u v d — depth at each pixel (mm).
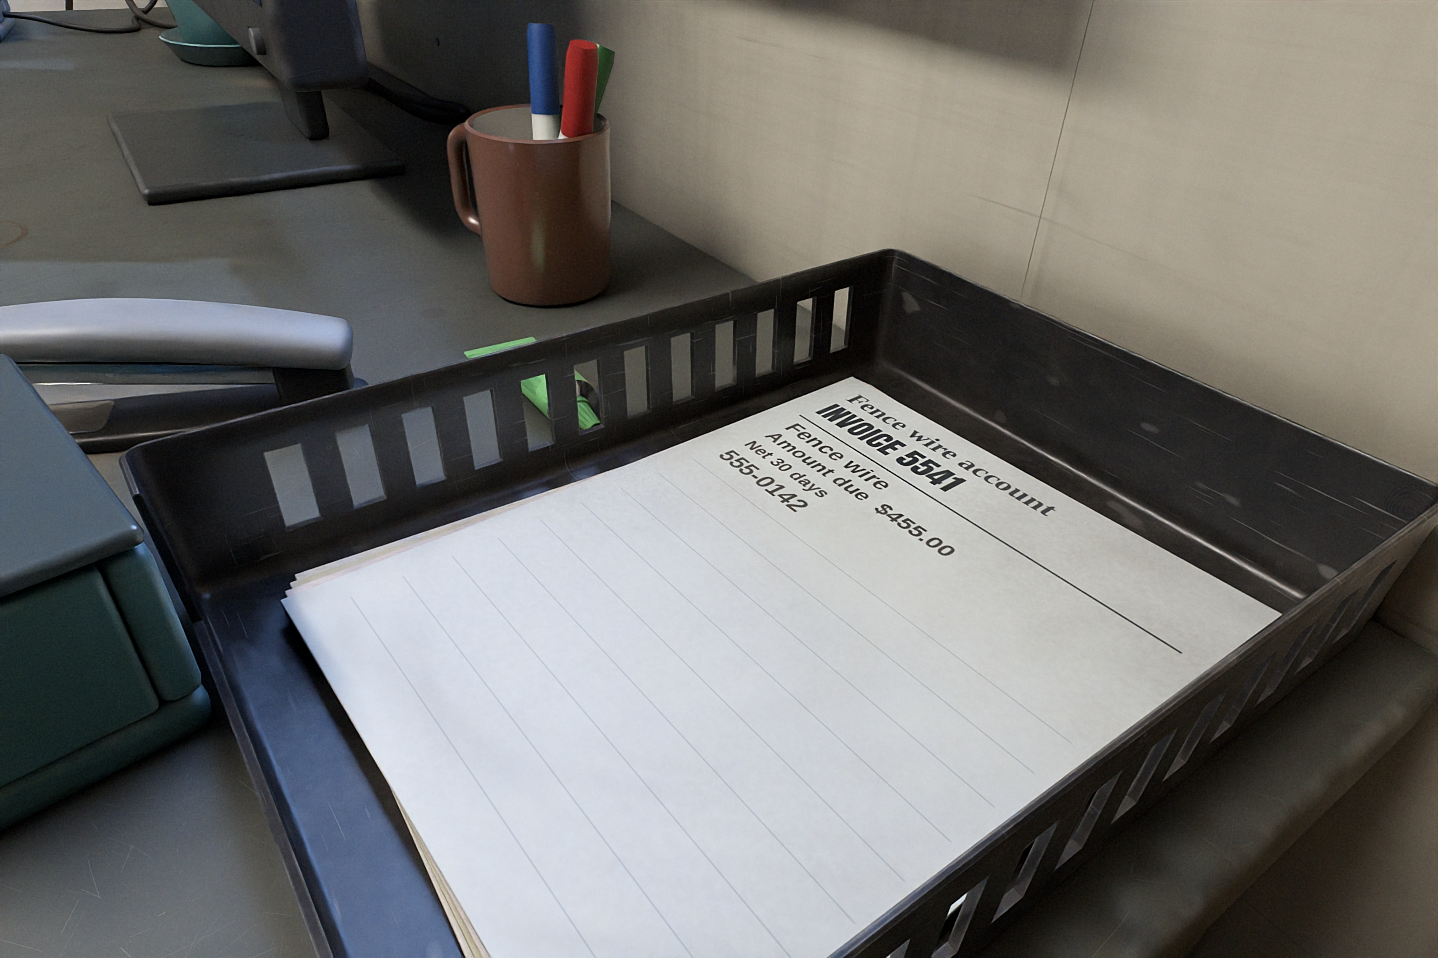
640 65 634
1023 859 258
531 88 531
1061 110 393
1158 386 373
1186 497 377
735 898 238
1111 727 289
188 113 805
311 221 645
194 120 789
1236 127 340
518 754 272
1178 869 262
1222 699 253
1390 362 324
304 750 279
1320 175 324
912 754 277
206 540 325
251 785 273
